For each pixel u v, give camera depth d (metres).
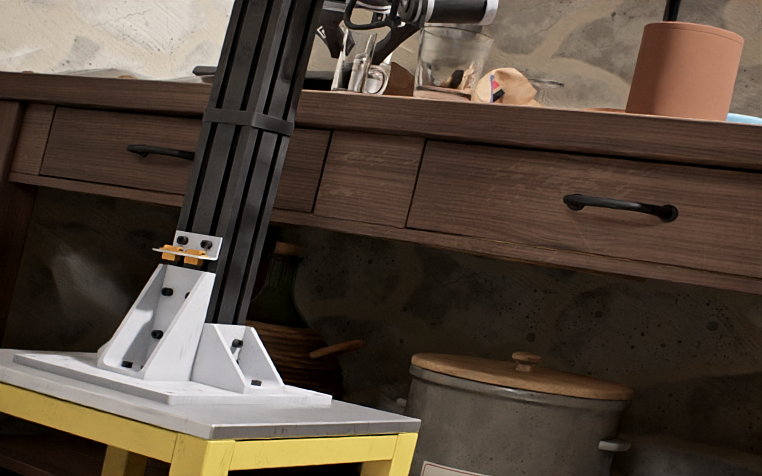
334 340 2.268
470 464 1.543
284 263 1.941
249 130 1.299
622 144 1.296
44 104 1.880
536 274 2.058
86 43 2.102
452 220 1.445
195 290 1.280
